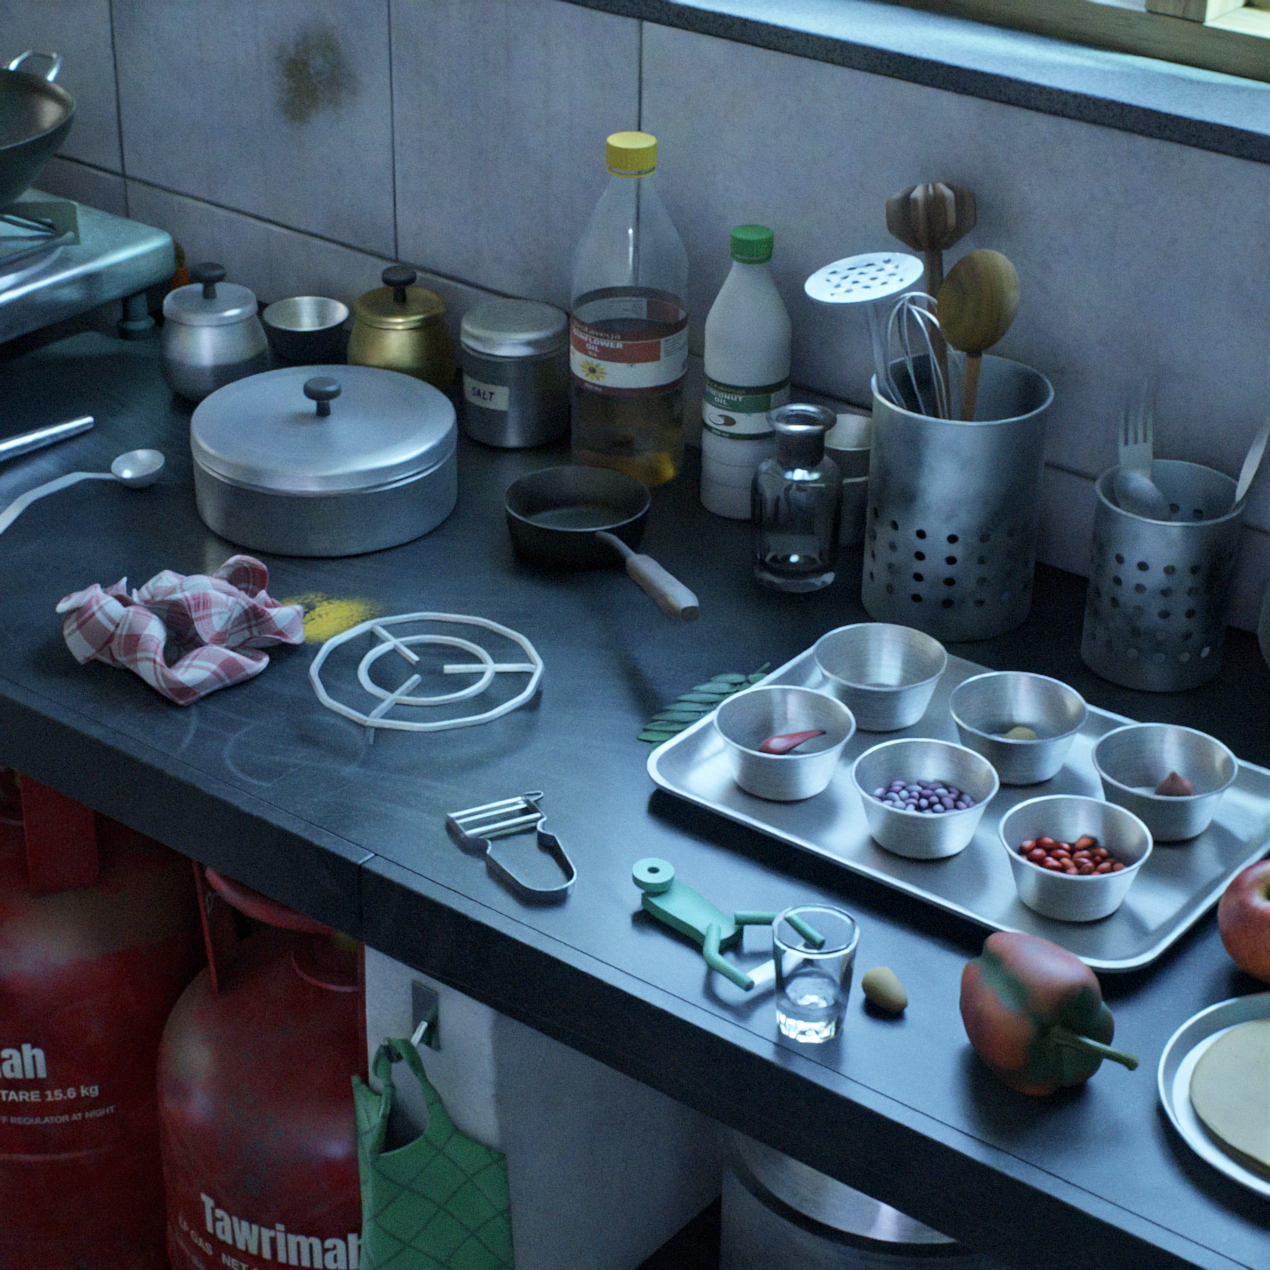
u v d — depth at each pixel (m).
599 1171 1.825
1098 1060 1.443
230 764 1.736
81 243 2.294
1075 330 1.900
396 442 2.001
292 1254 1.993
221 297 2.221
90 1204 2.260
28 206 2.267
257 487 1.974
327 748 1.755
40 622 1.901
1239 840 1.664
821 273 1.840
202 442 2.000
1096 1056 1.423
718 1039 1.490
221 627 1.826
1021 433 1.823
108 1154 2.240
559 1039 1.578
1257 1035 1.478
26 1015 2.159
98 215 2.355
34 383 2.269
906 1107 1.437
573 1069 1.756
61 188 2.549
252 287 2.432
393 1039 1.686
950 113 1.897
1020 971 1.428
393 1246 1.730
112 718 1.785
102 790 1.780
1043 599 1.947
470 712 1.797
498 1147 1.713
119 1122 2.233
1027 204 1.886
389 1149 1.780
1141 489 1.755
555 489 2.048
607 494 2.047
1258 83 1.842
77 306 2.258
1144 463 1.848
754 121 2.007
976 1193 1.409
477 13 2.139
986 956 1.464
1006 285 1.741
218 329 2.199
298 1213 1.973
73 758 1.787
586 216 2.147
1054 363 1.921
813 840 1.659
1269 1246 1.344
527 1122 1.730
